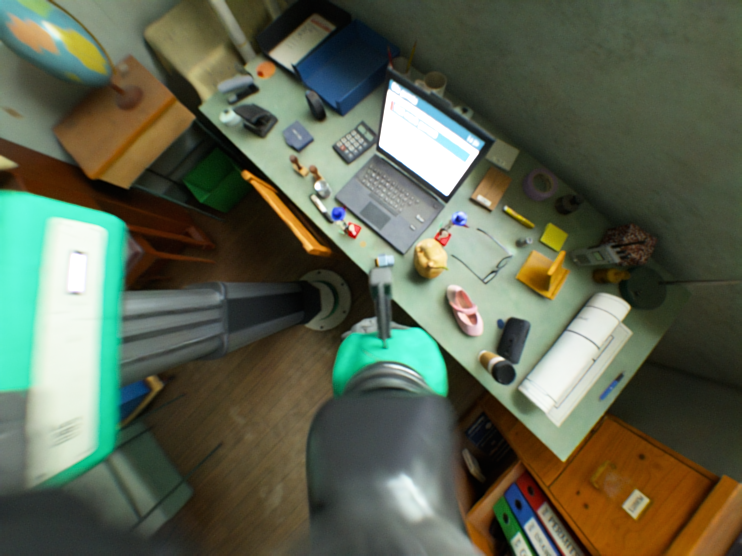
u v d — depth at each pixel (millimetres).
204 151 1329
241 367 1292
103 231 205
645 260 470
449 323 537
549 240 541
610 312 455
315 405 1244
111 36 747
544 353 516
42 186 675
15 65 639
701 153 351
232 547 1155
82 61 575
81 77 597
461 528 50
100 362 192
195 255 1403
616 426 608
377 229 561
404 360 108
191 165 1325
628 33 314
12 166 640
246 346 1307
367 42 647
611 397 493
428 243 466
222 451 1230
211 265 1387
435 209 561
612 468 547
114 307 210
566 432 489
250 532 1162
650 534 421
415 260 492
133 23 764
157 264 1308
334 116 629
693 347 667
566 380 438
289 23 656
